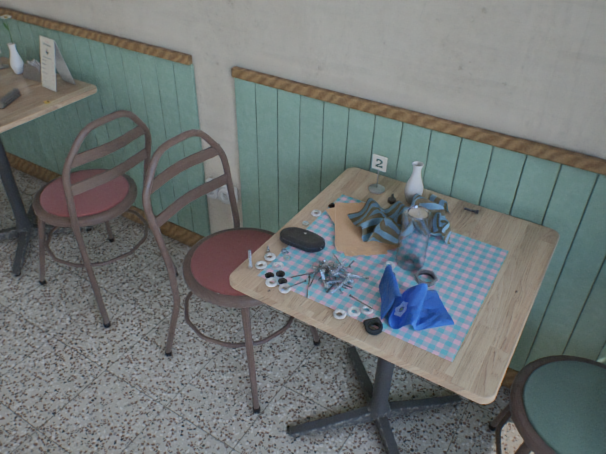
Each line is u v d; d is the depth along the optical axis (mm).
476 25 1460
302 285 1368
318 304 1316
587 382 1471
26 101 2234
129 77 2292
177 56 2063
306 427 1845
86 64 2401
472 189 1695
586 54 1355
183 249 2649
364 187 1742
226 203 2312
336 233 1527
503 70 1481
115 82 2357
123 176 2311
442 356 1191
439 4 1484
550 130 1493
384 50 1636
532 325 1827
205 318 2284
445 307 1312
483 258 1463
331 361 2111
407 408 1890
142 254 2615
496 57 1474
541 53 1409
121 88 2355
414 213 1346
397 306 1307
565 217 1580
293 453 1801
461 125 1602
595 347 1740
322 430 1848
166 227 2691
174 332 2039
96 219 2071
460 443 1838
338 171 1943
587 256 1603
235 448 1813
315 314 1289
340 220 1575
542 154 1509
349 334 1240
